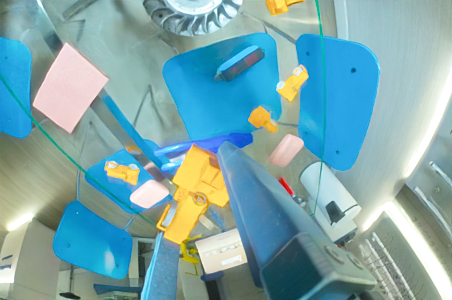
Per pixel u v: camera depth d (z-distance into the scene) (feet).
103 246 2.117
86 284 6.706
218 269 2.078
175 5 0.630
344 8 2.660
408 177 2.676
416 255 2.566
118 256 2.278
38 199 3.866
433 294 1.747
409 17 1.509
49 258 4.011
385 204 4.005
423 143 2.292
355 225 6.025
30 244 3.544
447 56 1.207
